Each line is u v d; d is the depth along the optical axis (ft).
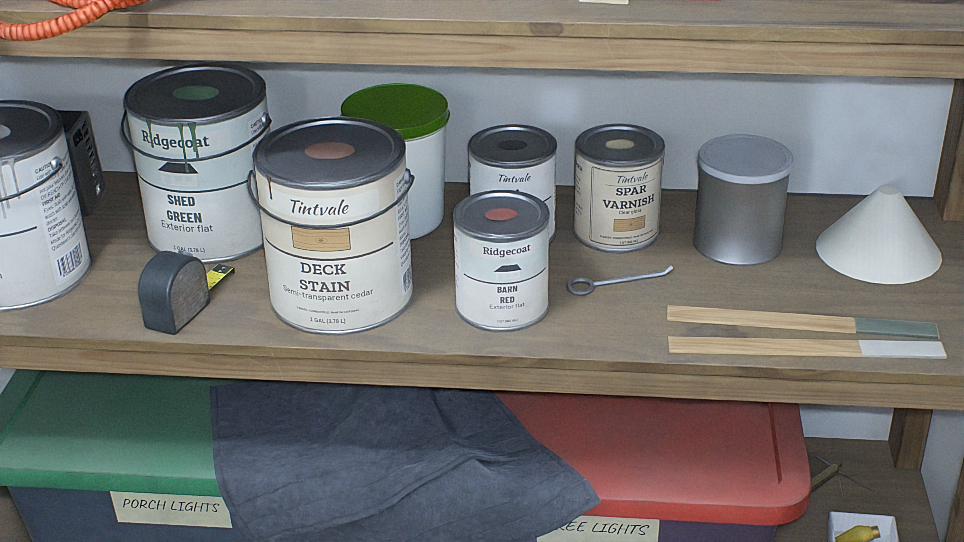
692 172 5.888
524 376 4.942
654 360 4.853
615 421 5.704
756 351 4.869
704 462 5.474
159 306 4.958
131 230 5.683
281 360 5.004
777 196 5.258
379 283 4.962
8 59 5.895
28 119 5.167
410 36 4.270
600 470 5.441
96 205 5.854
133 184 6.025
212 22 4.295
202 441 5.631
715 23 4.159
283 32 4.302
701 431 5.640
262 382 5.922
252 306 5.184
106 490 5.490
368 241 4.844
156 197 5.349
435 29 4.239
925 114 5.645
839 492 6.242
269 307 5.177
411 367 4.967
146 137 5.209
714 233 5.358
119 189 5.987
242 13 4.284
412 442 5.506
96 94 5.948
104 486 5.479
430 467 5.376
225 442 5.544
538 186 5.357
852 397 4.860
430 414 5.584
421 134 5.282
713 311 5.088
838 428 6.556
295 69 5.796
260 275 5.371
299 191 4.704
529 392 5.881
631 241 5.457
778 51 4.186
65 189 5.147
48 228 5.105
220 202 5.322
